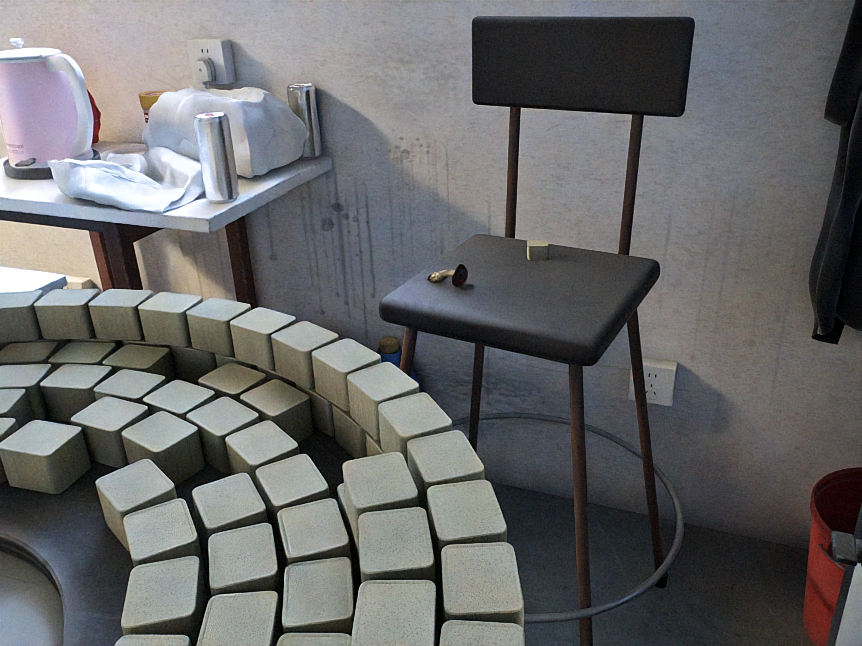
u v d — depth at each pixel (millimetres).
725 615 1449
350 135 1579
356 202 1640
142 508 340
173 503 338
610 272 1156
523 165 1473
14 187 1449
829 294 1255
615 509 1725
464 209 1556
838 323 1359
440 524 284
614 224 1457
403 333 1739
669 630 1421
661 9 1277
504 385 1699
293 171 1501
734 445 1559
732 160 1335
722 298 1442
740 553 1592
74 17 1704
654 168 1387
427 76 1468
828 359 1419
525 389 1684
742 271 1407
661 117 1347
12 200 1387
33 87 1446
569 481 1744
